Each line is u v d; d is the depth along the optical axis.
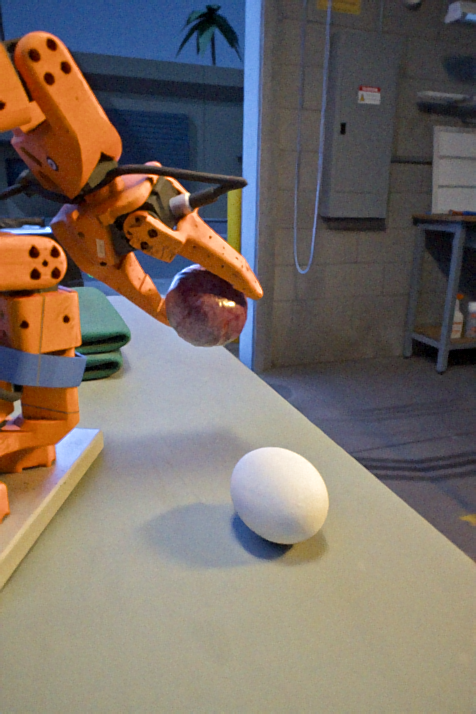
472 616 0.215
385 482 1.863
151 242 0.276
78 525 0.270
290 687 0.183
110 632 0.204
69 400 0.279
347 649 0.198
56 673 0.186
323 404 2.566
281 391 2.729
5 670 0.187
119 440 0.365
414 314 3.247
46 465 0.298
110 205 0.268
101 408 0.420
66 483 0.290
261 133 2.614
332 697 0.179
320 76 2.712
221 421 0.400
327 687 0.183
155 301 0.335
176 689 0.181
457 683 0.185
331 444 0.365
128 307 0.806
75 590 0.226
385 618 0.214
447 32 2.880
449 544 0.261
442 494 1.793
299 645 0.200
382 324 3.292
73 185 0.267
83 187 0.269
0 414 0.263
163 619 0.211
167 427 0.387
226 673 0.187
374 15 2.718
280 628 0.208
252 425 0.394
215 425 0.392
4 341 0.257
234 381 0.488
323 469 0.331
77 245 0.295
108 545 0.255
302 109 2.731
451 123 3.051
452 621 0.213
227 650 0.197
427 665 0.192
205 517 0.279
